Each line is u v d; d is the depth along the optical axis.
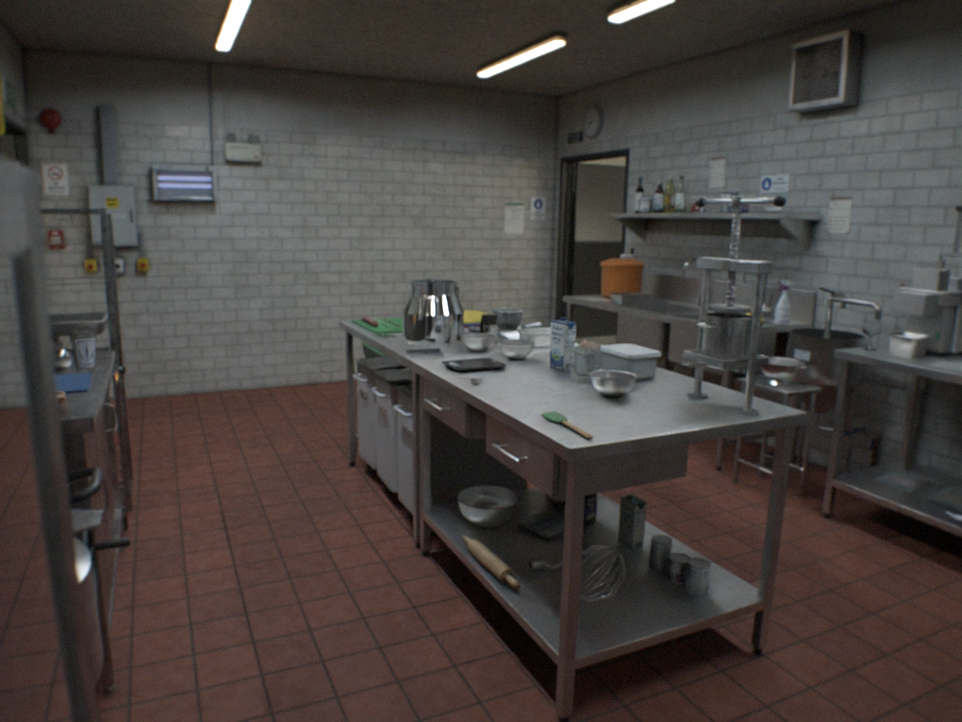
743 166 4.668
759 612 2.313
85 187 5.148
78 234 5.187
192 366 5.732
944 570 2.924
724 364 2.103
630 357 2.537
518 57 4.895
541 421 2.027
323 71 5.715
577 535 1.880
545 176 6.825
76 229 5.175
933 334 3.188
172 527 3.251
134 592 2.664
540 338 3.249
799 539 3.236
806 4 3.690
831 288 4.112
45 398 0.601
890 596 2.717
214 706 2.041
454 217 6.494
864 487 3.308
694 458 4.376
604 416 2.091
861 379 3.969
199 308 5.672
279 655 2.304
